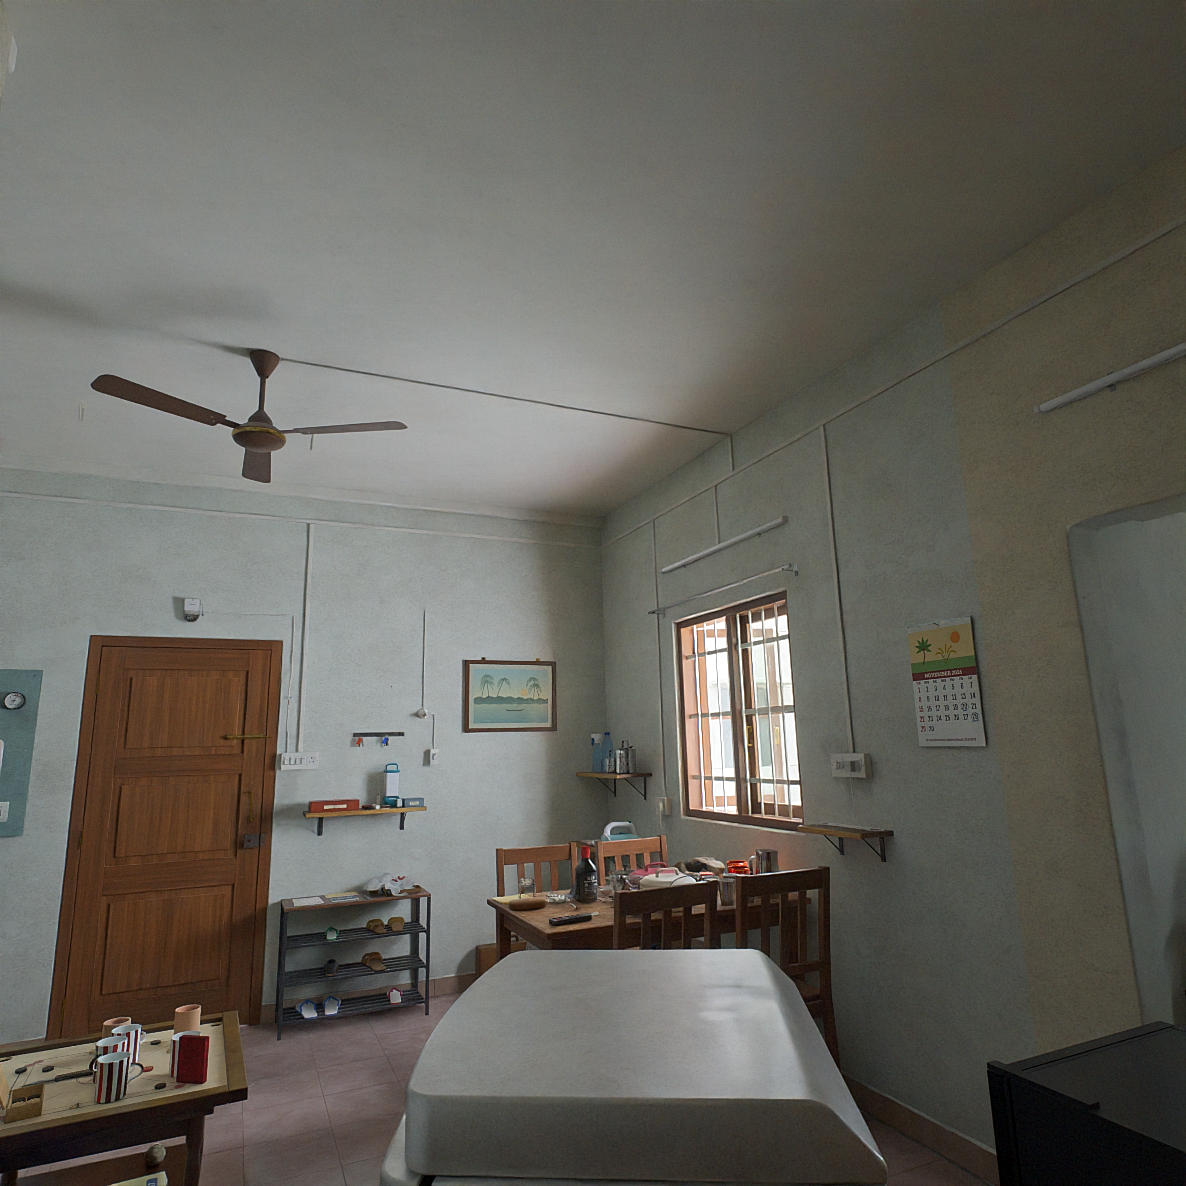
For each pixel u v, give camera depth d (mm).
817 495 3446
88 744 4026
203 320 2891
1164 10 1746
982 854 2579
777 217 2404
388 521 4919
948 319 2846
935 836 2756
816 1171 937
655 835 4569
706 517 4275
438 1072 1067
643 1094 984
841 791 3195
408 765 4677
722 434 4071
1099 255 2343
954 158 2178
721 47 1809
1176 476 2109
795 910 3268
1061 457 2413
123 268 2570
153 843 4065
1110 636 2368
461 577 5049
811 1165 939
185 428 3844
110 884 3951
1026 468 2521
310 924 4290
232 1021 2677
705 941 2774
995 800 2548
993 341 2665
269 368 3136
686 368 3362
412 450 4204
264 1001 4128
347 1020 4124
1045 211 2410
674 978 1462
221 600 4424
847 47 1818
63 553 4146
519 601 5186
